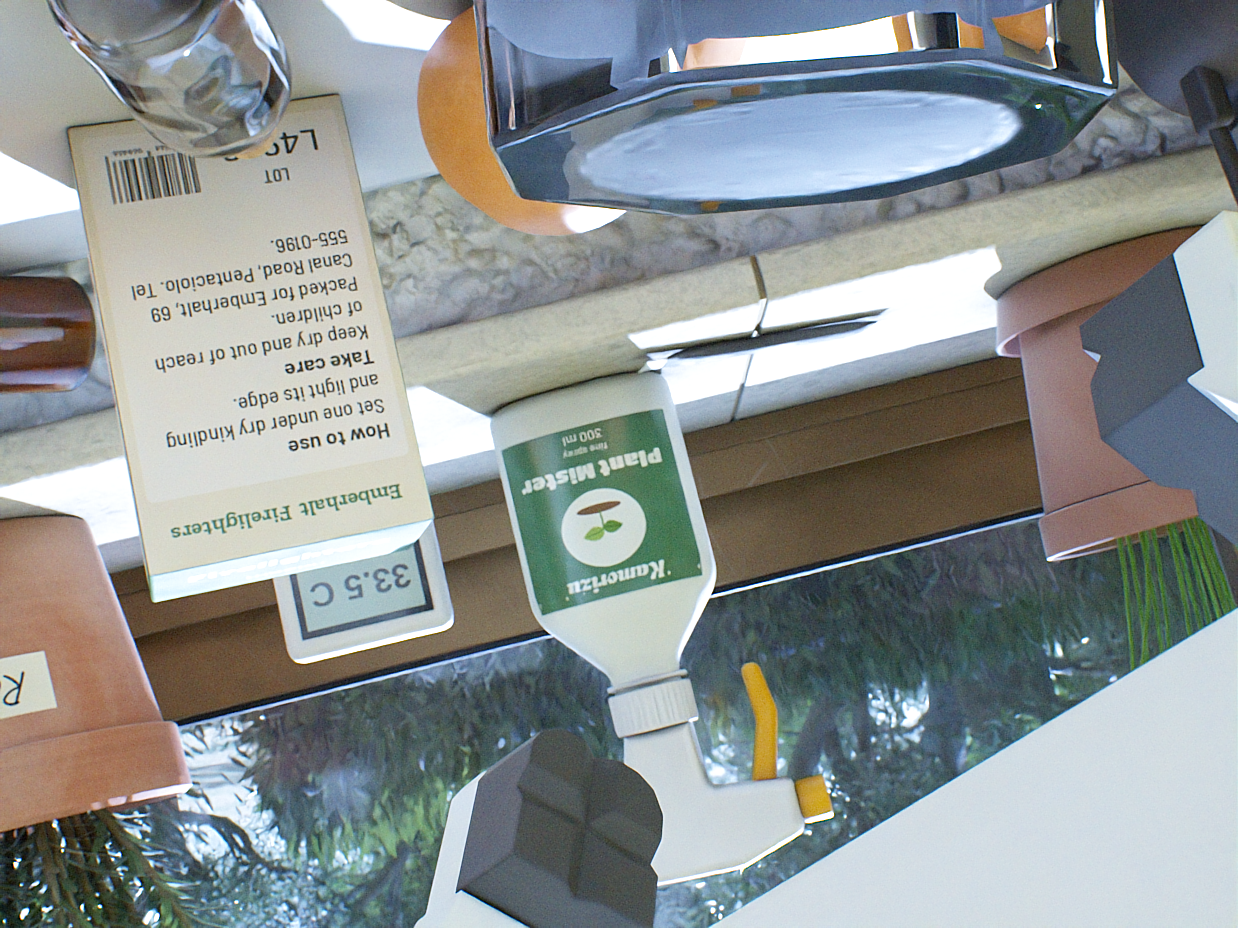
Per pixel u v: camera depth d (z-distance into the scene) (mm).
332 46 457
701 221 661
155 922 686
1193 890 81
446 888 168
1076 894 87
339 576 699
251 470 452
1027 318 689
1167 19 529
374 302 473
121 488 669
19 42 412
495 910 167
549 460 674
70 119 462
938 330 765
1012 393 870
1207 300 123
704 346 667
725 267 628
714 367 721
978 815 97
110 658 672
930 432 866
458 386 638
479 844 168
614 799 175
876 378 850
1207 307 122
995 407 868
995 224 630
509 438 683
